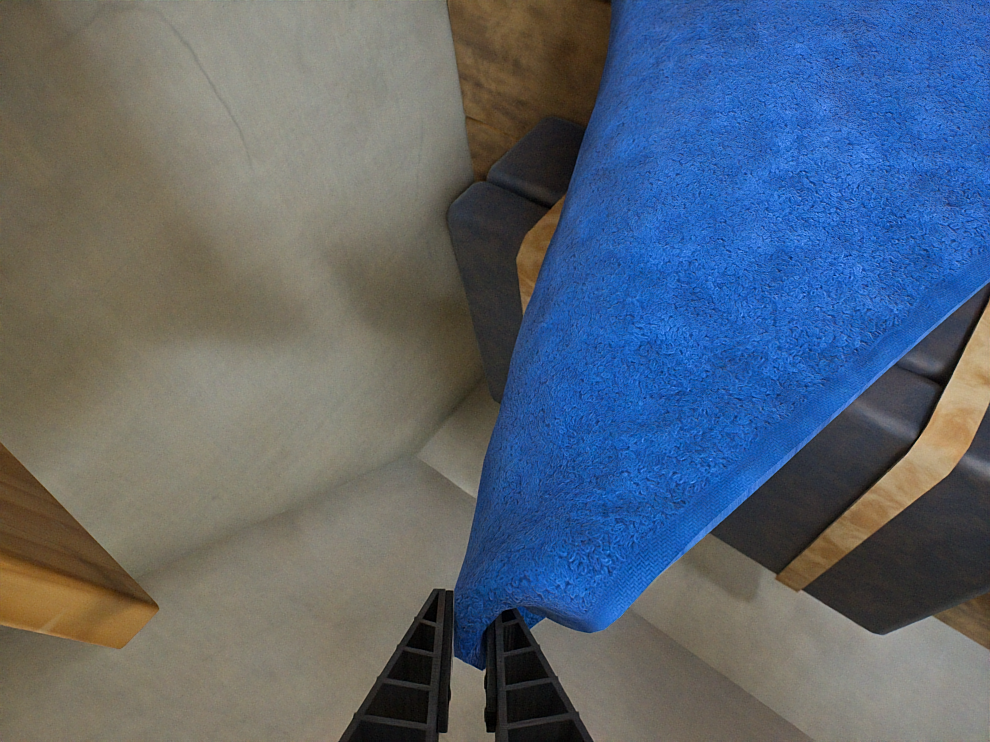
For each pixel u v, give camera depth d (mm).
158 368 482
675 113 202
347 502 783
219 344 519
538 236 450
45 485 454
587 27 456
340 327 639
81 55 337
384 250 632
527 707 131
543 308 192
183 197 426
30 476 242
